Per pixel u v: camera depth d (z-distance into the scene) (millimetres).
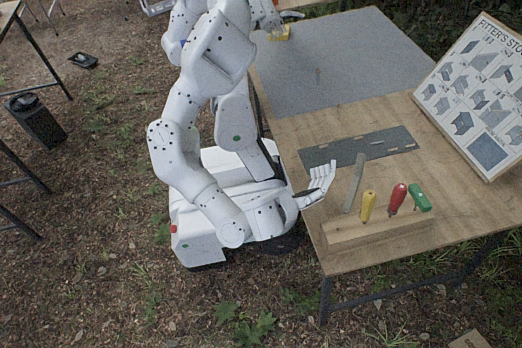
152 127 817
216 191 829
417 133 1122
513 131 915
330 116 1218
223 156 1671
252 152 1376
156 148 814
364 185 1008
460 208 927
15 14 2232
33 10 4082
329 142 1132
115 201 2048
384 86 1295
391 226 835
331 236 834
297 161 1096
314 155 1101
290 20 3239
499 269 1508
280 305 1554
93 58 3125
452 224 899
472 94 1028
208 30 755
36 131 2274
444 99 1108
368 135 1134
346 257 869
